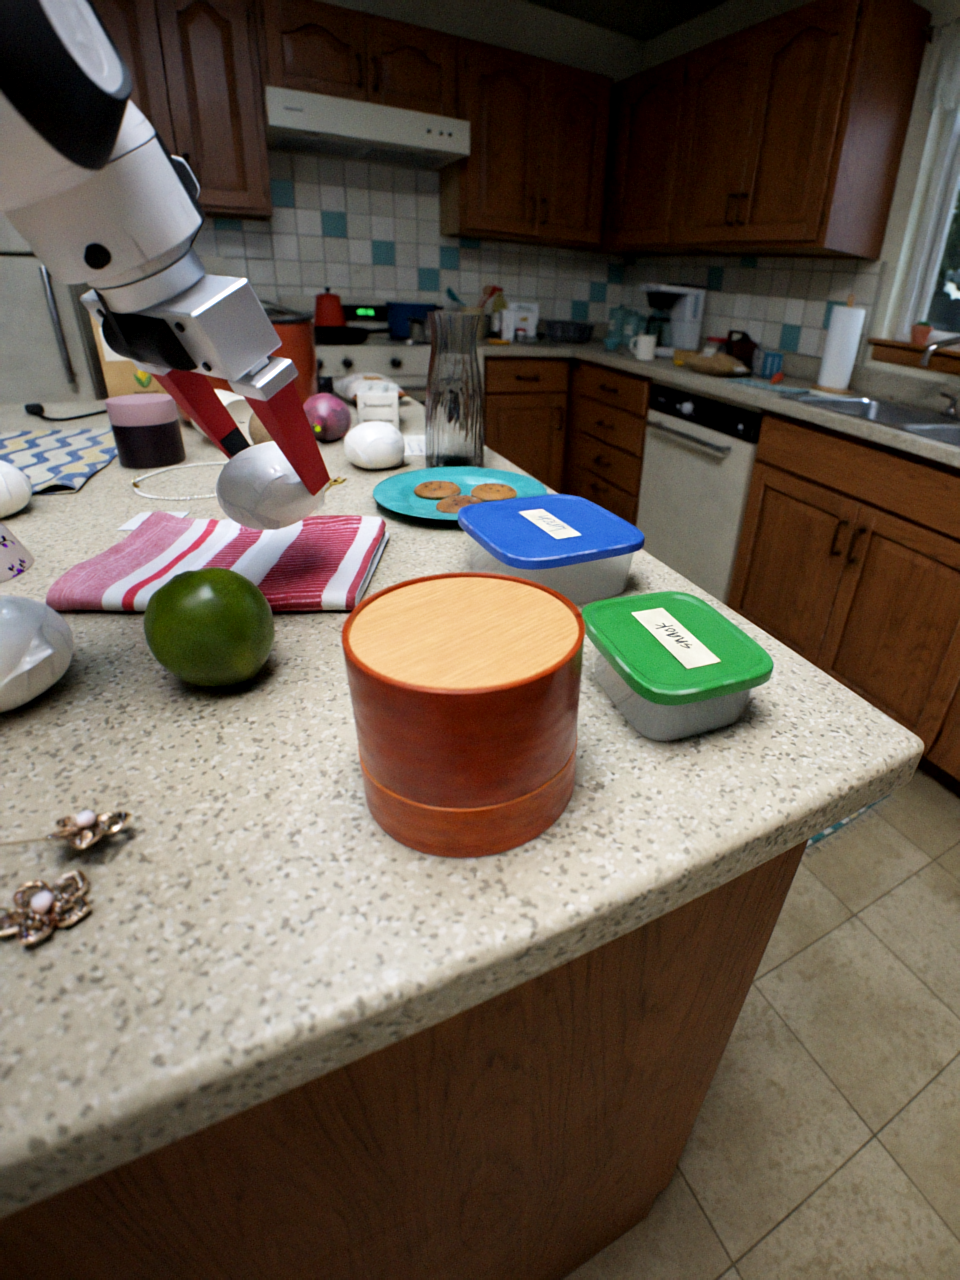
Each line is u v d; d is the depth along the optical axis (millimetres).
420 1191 372
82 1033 187
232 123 1994
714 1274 736
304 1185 297
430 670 243
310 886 250
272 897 243
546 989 327
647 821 302
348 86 2112
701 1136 884
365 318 2739
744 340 2491
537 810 278
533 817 278
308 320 968
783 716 390
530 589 315
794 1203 811
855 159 1803
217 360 329
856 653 1743
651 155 2500
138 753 306
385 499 656
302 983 213
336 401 894
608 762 339
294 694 365
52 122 189
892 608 1611
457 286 2943
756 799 321
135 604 423
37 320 1674
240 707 349
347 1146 301
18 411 995
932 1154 872
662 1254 752
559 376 2817
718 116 2135
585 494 2973
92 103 199
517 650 262
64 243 273
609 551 482
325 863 261
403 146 2227
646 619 398
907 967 1163
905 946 1205
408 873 262
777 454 1869
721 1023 518
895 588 1593
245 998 205
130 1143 178
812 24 1727
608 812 305
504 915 248
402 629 269
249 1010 202
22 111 180
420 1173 359
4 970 201
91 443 822
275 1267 324
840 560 1733
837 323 2039
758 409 1906
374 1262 392
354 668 242
